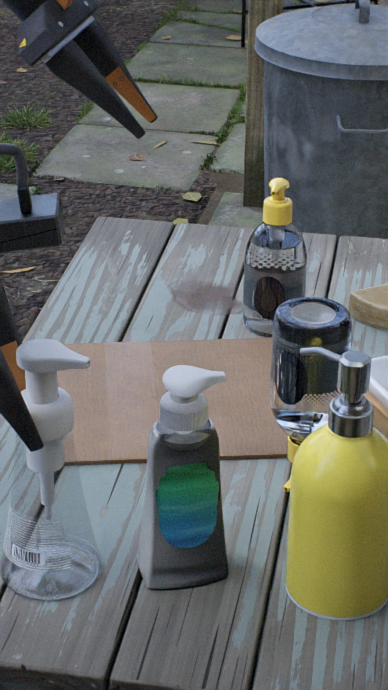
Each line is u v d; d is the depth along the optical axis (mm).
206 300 1446
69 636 967
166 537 994
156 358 1324
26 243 881
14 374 975
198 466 978
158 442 964
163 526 991
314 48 2806
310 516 952
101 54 1331
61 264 3178
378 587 982
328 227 2976
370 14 2931
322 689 921
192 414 951
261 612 994
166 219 3423
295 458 965
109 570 1035
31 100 4259
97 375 1293
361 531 946
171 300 1446
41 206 890
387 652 955
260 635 980
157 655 950
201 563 1009
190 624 980
